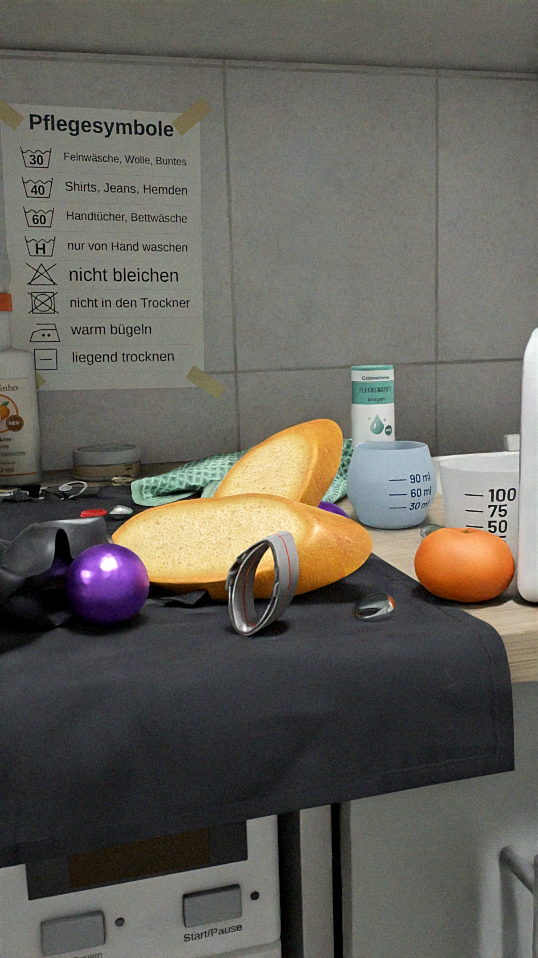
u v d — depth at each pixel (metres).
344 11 0.842
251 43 0.929
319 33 0.904
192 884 0.460
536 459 0.463
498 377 1.133
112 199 0.976
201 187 1.000
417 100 1.049
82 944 0.445
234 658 0.414
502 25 0.896
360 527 0.503
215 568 0.497
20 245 0.959
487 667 0.431
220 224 1.012
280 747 0.405
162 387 1.022
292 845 0.500
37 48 0.924
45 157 0.951
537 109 1.090
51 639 0.451
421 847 0.477
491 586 0.476
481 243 1.098
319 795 0.412
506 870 0.494
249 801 0.403
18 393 0.889
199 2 0.807
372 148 1.044
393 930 0.481
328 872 0.490
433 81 1.050
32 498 0.809
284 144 1.017
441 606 0.483
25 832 0.380
